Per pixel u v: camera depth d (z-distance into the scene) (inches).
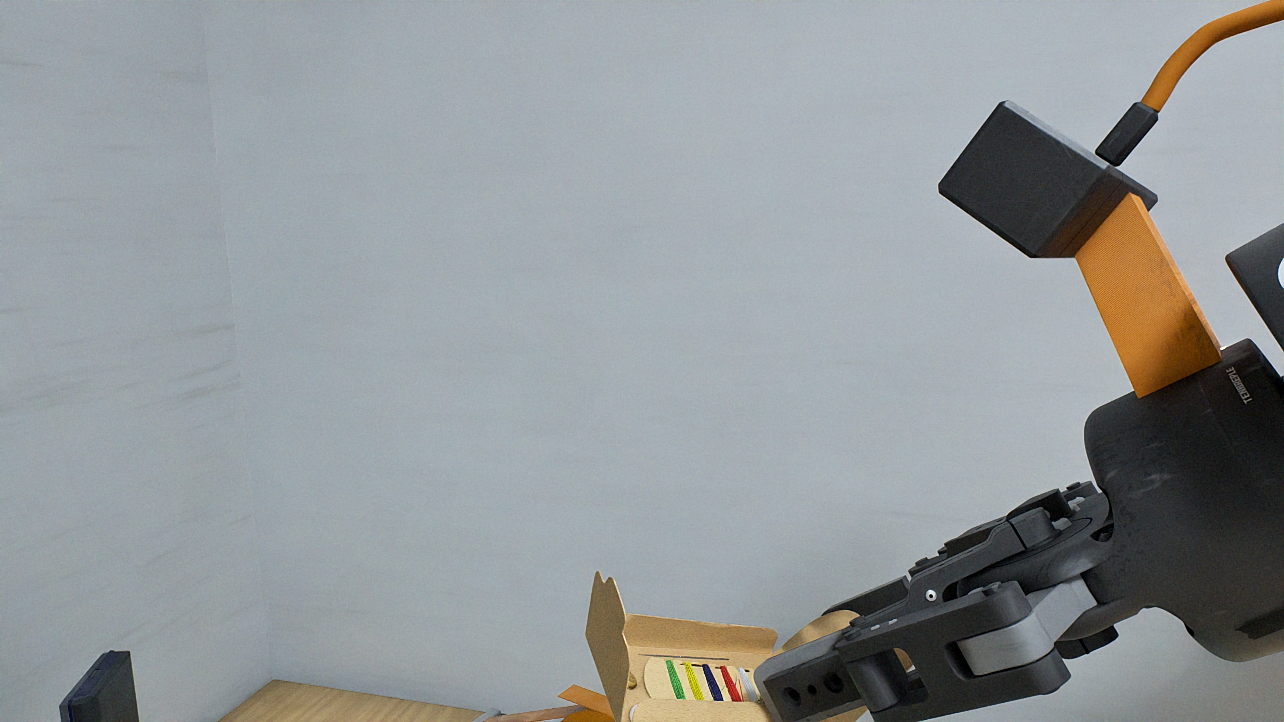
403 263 22.35
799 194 19.21
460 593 23.55
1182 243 17.26
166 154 21.89
